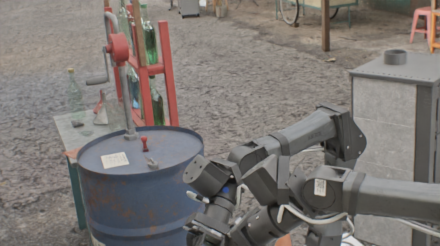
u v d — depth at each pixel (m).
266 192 0.976
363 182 0.920
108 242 2.552
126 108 2.771
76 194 3.682
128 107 2.772
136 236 2.482
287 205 0.966
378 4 10.446
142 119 3.287
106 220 2.510
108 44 2.714
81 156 2.664
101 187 2.460
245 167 1.213
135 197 2.437
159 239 2.511
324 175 0.945
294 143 1.245
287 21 9.789
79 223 3.746
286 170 0.981
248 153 1.207
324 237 1.357
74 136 3.206
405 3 9.792
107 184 2.437
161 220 2.486
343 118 1.263
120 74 2.716
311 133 1.258
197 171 1.171
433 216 0.874
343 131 1.272
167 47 2.896
